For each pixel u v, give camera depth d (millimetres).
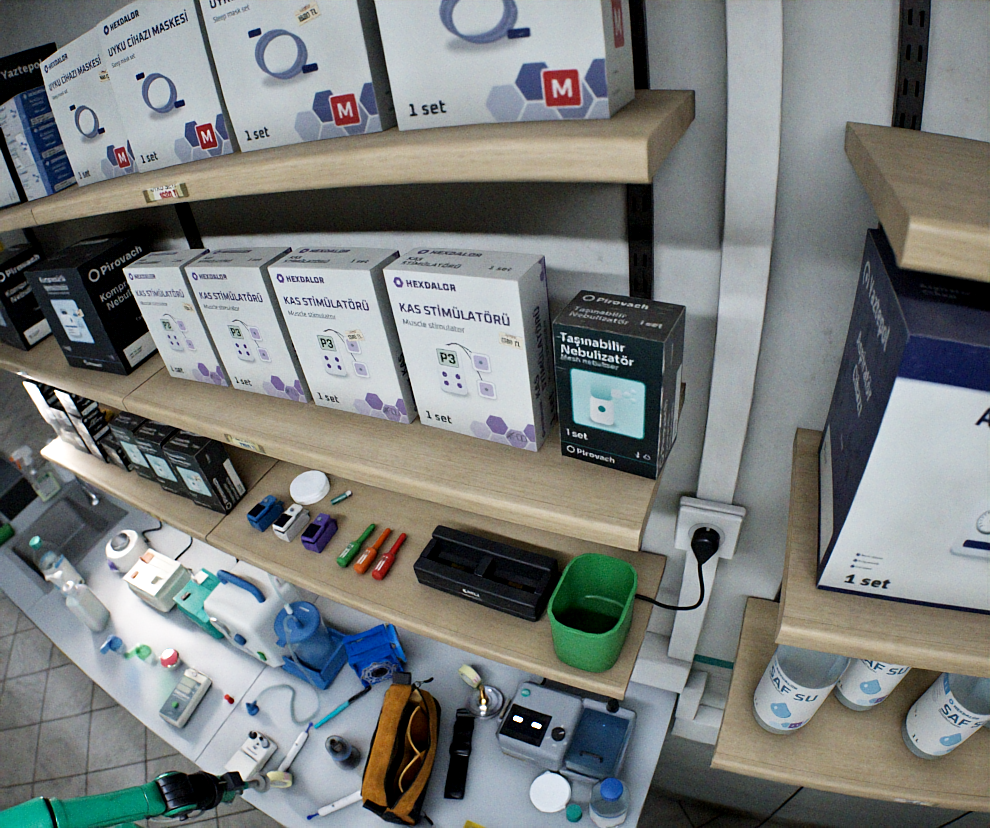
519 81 373
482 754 1066
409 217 719
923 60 365
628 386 506
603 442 562
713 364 609
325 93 438
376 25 408
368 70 413
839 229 504
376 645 1186
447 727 1125
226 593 1238
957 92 374
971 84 363
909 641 400
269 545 1003
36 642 2369
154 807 664
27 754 1847
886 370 353
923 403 326
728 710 708
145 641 1360
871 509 392
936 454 341
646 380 492
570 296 692
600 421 548
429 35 373
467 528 986
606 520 523
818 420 640
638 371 491
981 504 343
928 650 388
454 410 637
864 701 636
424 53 383
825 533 477
